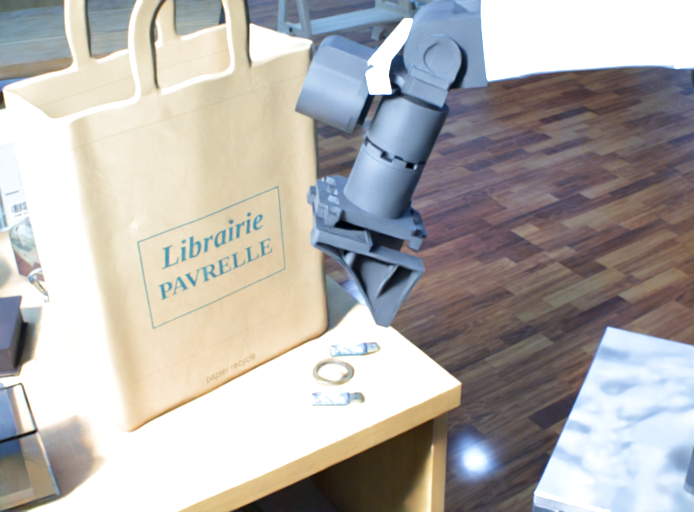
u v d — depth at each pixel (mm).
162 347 834
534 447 2111
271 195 854
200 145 774
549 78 4430
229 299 867
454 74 677
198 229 808
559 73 4496
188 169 775
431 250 2962
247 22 757
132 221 760
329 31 4579
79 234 730
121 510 756
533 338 2504
